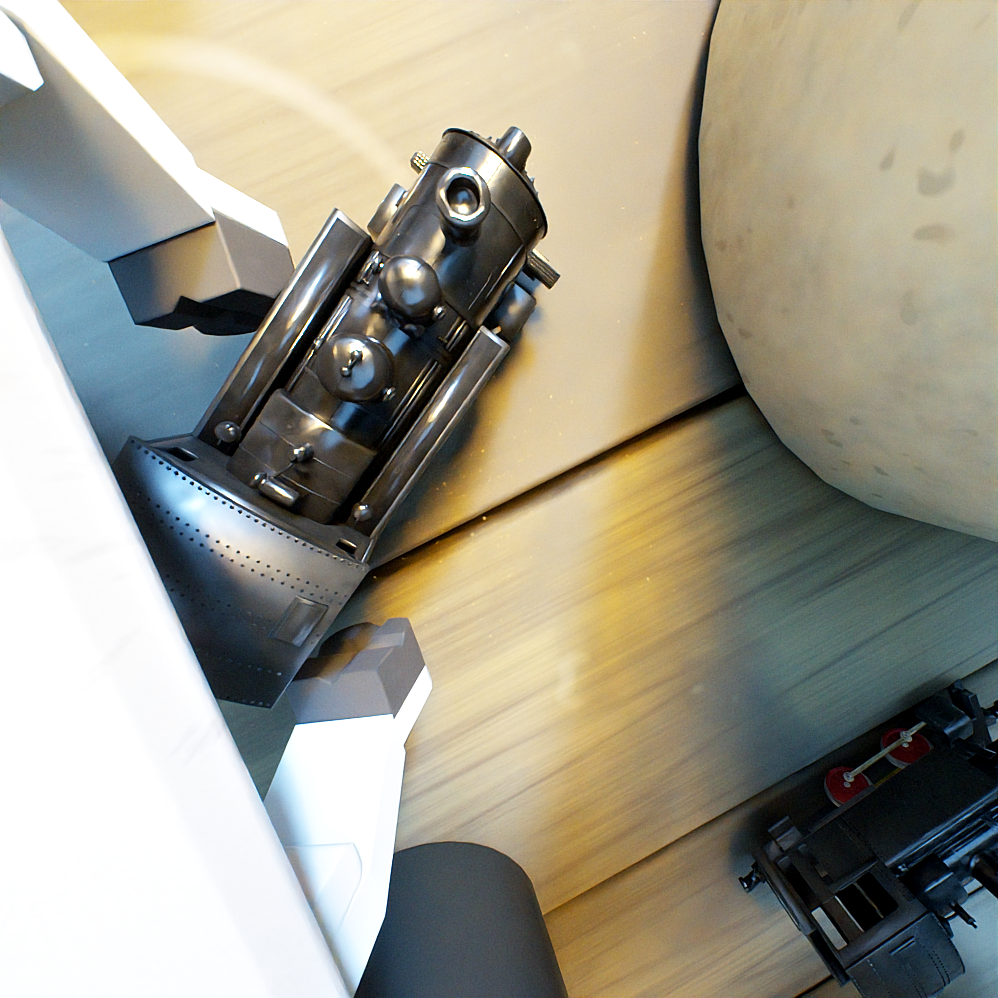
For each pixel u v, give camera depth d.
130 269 0.058
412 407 0.068
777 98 0.069
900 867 0.118
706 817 0.146
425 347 0.063
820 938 0.132
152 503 0.052
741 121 0.077
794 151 0.068
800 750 0.146
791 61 0.065
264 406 0.060
